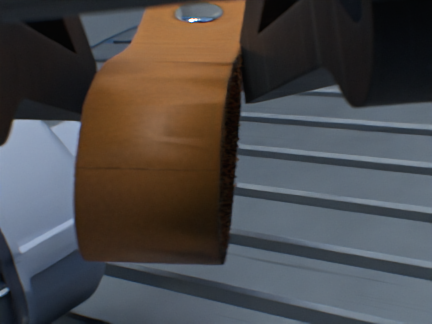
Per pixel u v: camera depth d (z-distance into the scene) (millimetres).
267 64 160
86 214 138
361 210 416
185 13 199
